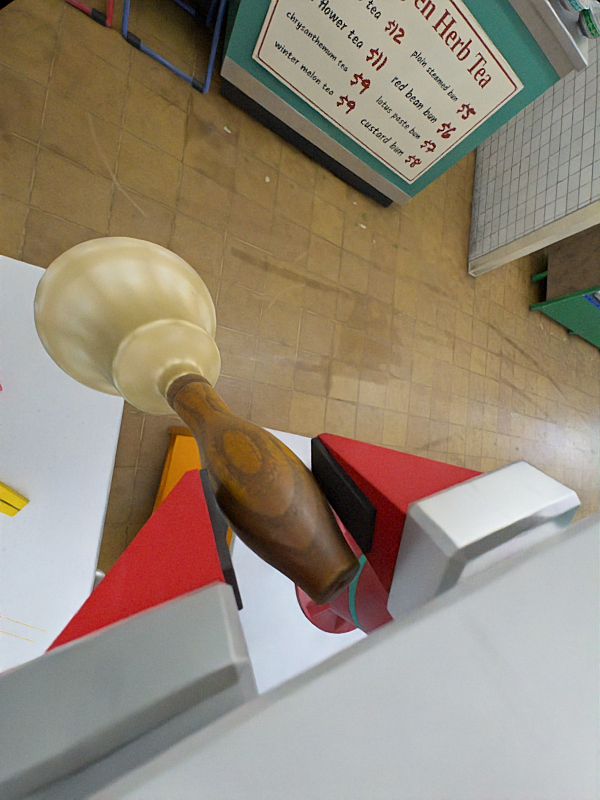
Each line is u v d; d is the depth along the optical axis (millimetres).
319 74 1190
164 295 135
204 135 1291
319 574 64
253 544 72
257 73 1214
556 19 979
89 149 1088
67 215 1049
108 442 360
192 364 125
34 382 328
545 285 2866
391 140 1395
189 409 104
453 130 1334
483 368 2316
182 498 64
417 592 55
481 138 1362
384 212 1821
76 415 345
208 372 137
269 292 1424
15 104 995
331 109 1298
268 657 440
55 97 1047
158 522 58
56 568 334
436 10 1003
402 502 57
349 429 1643
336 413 1602
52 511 333
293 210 1502
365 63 1145
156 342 119
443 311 2085
